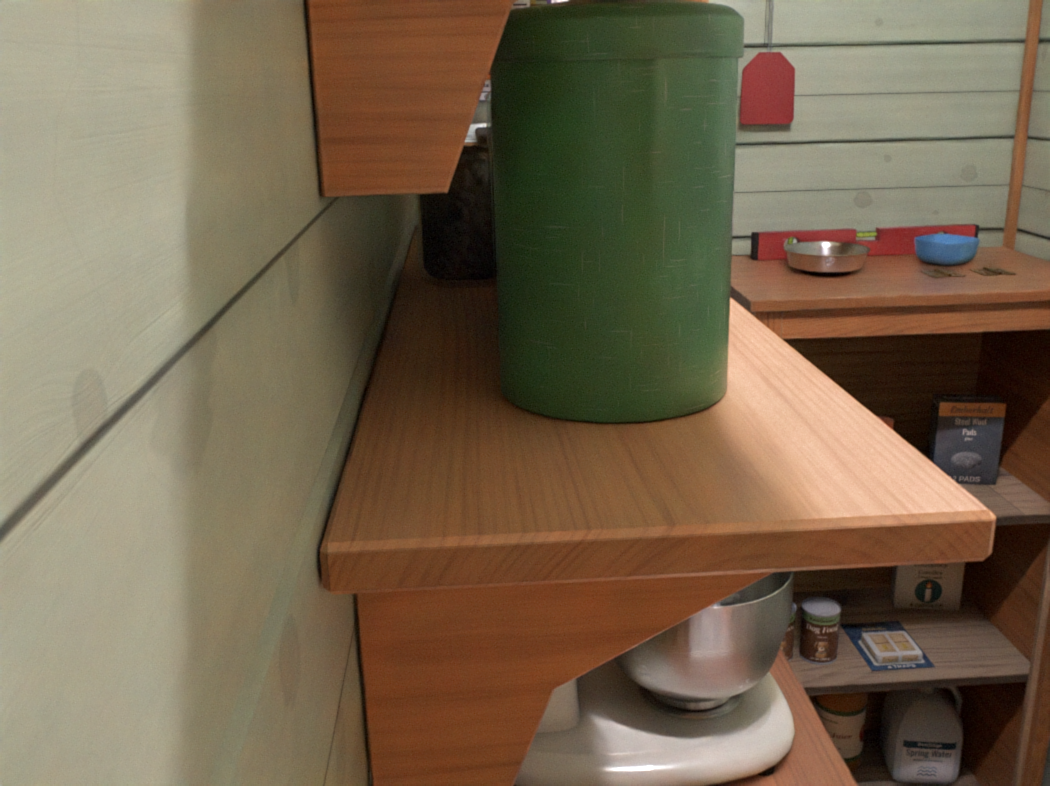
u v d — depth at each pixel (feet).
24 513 0.411
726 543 1.168
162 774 0.571
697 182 1.428
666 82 1.364
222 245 0.767
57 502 0.444
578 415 1.509
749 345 1.919
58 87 0.463
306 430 1.117
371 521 1.199
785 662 3.966
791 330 5.429
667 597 1.484
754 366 1.783
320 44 1.228
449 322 2.157
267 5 0.987
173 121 0.648
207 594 0.683
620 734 3.370
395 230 2.664
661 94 1.366
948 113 6.439
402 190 1.286
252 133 0.893
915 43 6.345
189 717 0.628
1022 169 6.512
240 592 0.777
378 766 1.542
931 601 7.074
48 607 0.430
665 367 1.486
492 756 1.549
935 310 5.445
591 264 1.434
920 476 1.288
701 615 3.148
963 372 6.947
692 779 3.230
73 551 0.460
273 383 0.942
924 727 6.988
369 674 1.493
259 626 0.839
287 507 0.986
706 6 1.372
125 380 0.539
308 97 1.231
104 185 0.519
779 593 3.234
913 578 7.038
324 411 1.258
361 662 1.491
